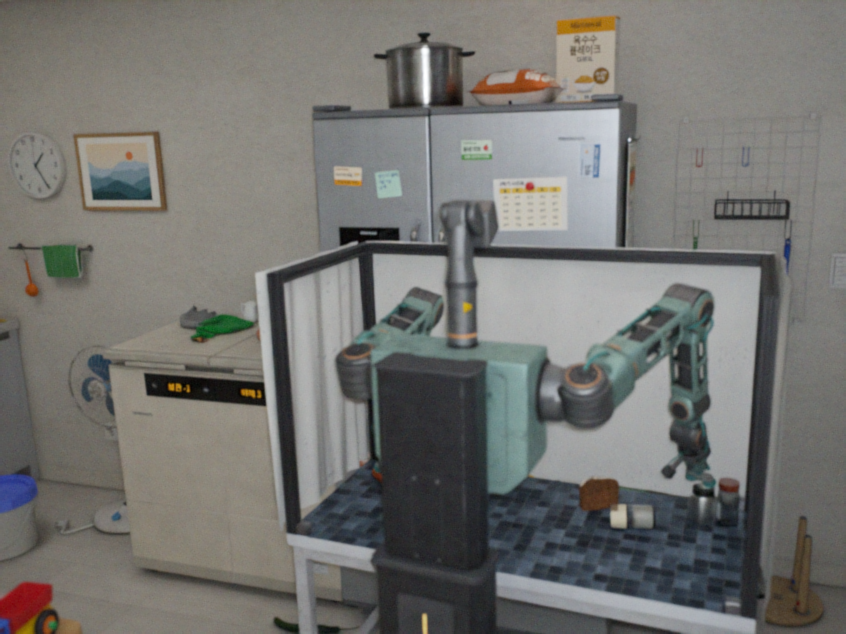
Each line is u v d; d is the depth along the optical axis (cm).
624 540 196.8
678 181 284.6
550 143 222.0
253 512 296.6
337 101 317.4
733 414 210.0
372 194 241.9
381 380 146.4
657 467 220.7
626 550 192.2
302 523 204.6
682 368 179.6
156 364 290.9
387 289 239.7
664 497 218.5
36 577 322.7
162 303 366.4
